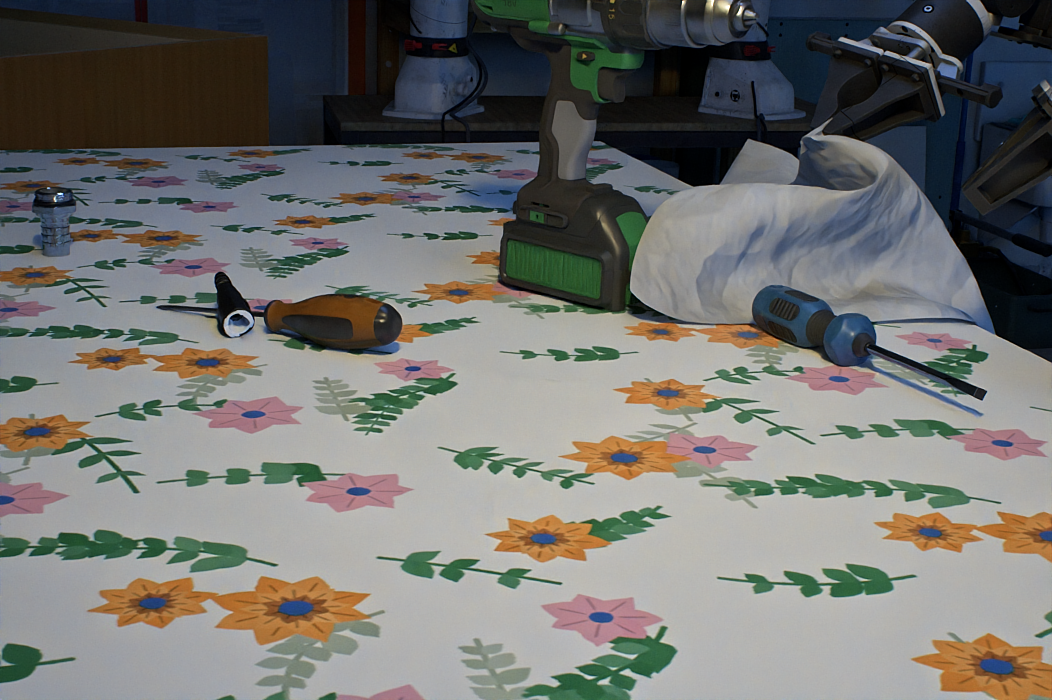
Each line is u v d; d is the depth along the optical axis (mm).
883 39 1186
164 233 1269
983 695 582
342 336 957
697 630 625
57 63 2112
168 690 567
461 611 635
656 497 758
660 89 4063
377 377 925
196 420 843
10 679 571
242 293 1098
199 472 771
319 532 706
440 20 3103
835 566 688
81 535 695
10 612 621
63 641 600
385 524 717
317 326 964
